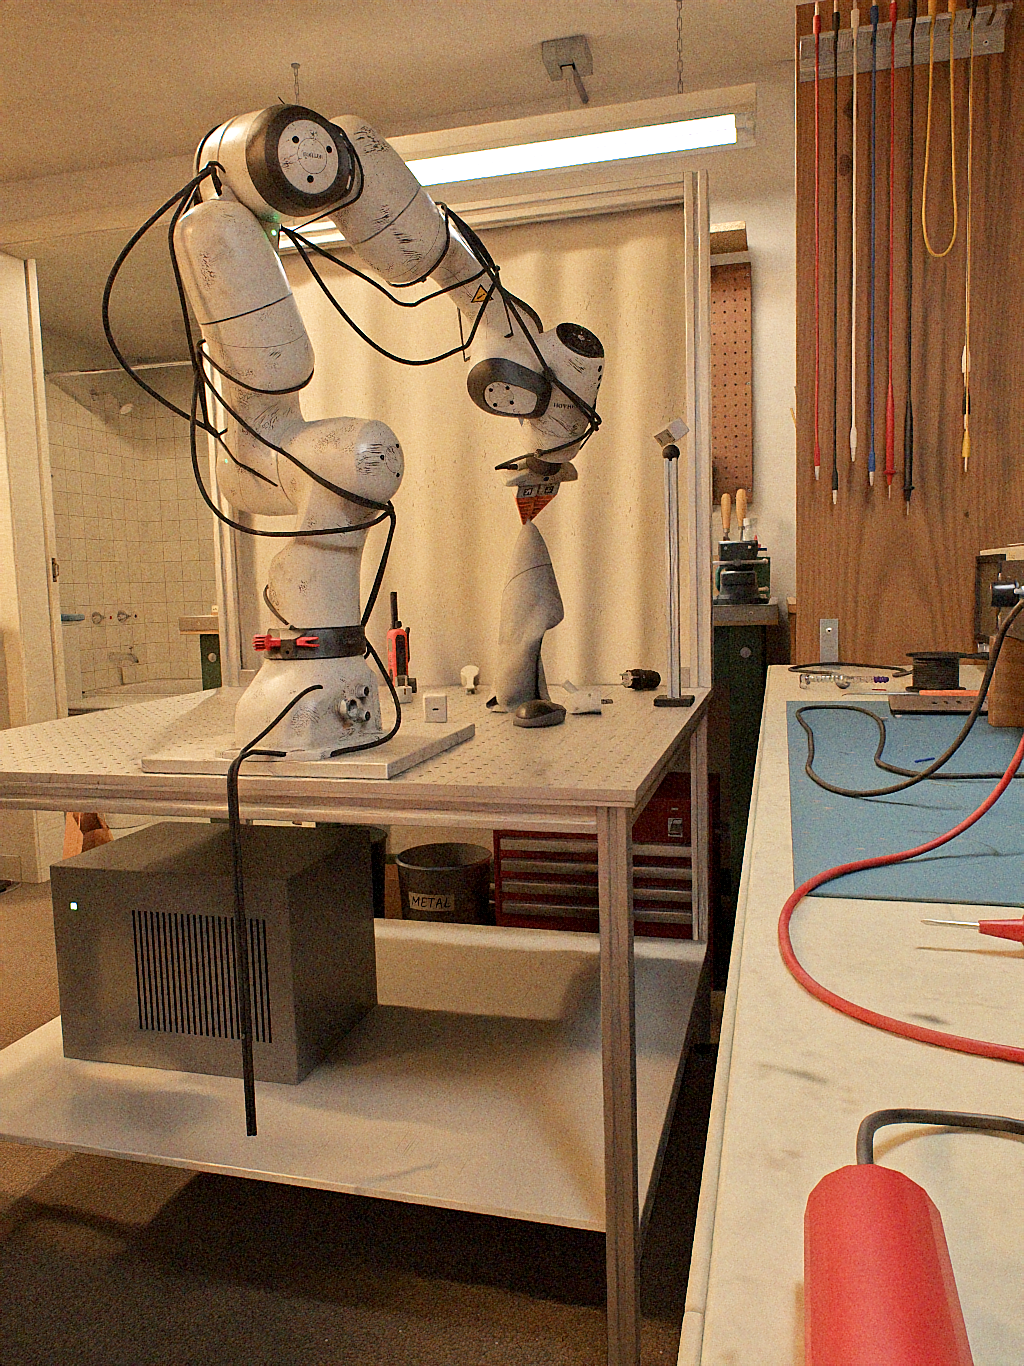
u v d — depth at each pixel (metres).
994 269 1.185
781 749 0.679
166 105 2.558
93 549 4.970
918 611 1.244
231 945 1.407
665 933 2.249
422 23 2.218
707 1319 0.161
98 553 5.006
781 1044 0.253
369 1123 1.298
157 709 1.775
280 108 1.011
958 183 1.186
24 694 3.166
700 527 1.851
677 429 1.552
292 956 1.386
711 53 2.381
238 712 1.148
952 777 0.550
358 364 2.042
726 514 2.515
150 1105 1.360
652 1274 1.331
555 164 2.278
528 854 2.314
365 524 1.158
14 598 3.138
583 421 1.389
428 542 2.036
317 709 1.134
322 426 1.160
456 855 2.564
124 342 4.963
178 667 5.435
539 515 1.971
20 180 2.994
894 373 1.224
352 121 1.116
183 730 1.497
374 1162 1.210
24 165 2.890
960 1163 0.200
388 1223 1.454
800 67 1.215
